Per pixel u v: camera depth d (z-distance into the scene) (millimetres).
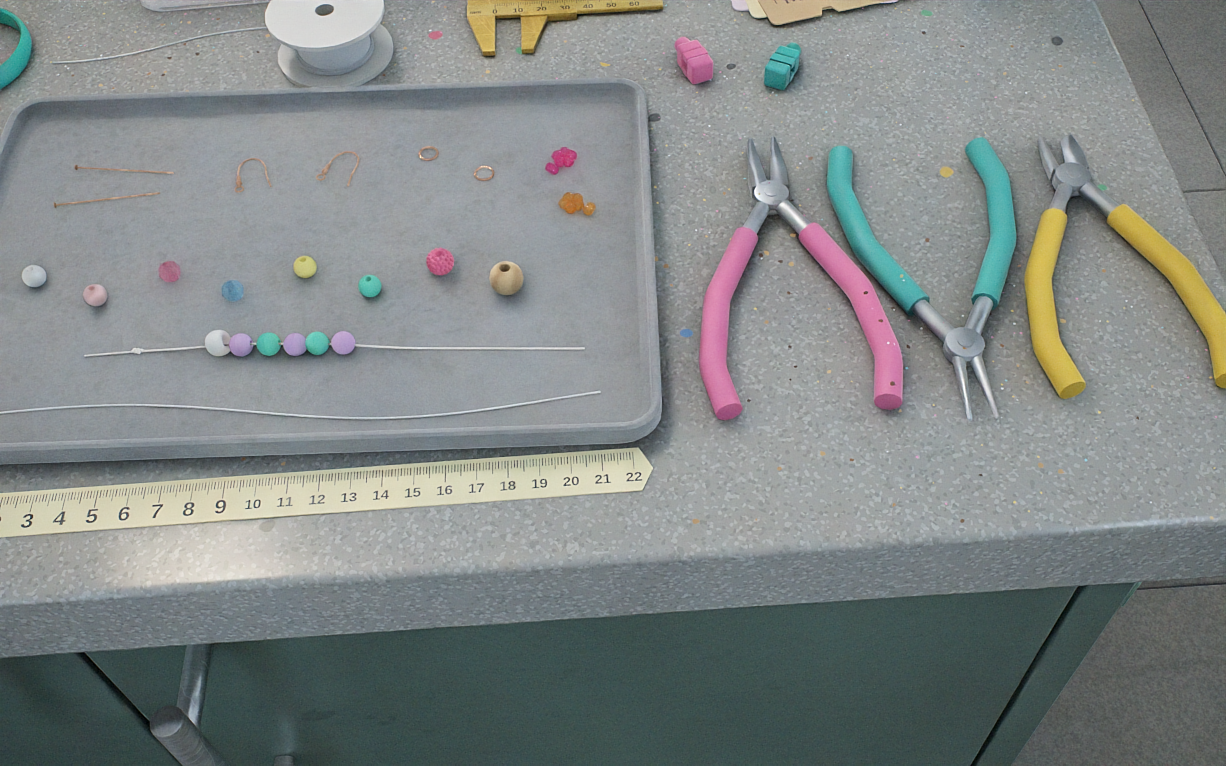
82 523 379
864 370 409
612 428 384
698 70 490
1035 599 478
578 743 576
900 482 383
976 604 479
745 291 430
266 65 508
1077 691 1288
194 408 400
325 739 551
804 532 373
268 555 372
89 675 480
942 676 537
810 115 483
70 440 394
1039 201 453
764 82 493
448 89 482
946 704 564
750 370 410
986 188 450
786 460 388
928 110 484
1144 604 1345
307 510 380
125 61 511
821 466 387
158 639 391
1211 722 1266
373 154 470
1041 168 463
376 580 369
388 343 415
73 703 501
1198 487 379
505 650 486
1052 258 426
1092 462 385
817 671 523
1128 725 1266
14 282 435
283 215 452
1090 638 513
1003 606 482
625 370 407
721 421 398
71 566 371
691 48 494
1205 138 1777
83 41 520
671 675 517
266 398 403
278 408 400
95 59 512
